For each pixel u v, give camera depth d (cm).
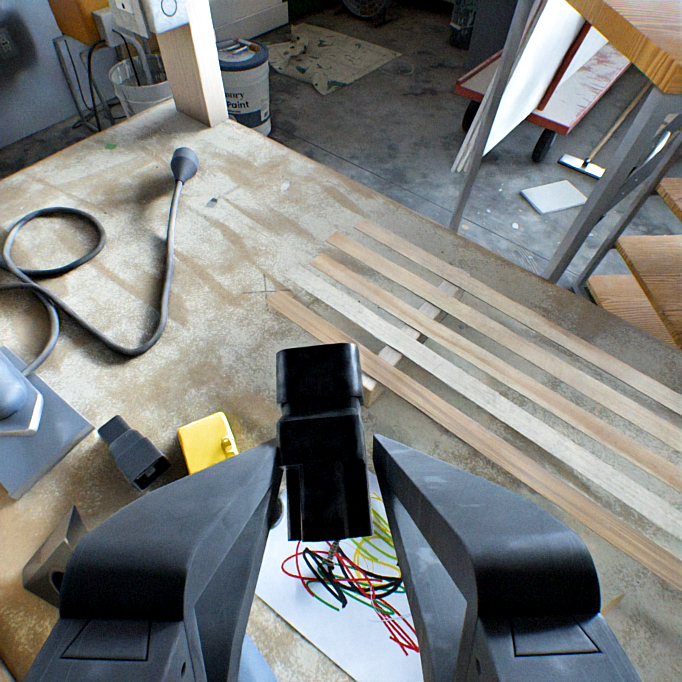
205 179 59.4
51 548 27.9
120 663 5.7
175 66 62.8
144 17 51.3
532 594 6.3
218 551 7.7
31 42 191.6
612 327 45.9
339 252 51.6
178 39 58.5
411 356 38.7
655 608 30.8
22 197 56.7
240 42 187.2
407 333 40.2
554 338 40.1
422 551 10.5
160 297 47.0
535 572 6.4
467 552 6.6
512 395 40.9
